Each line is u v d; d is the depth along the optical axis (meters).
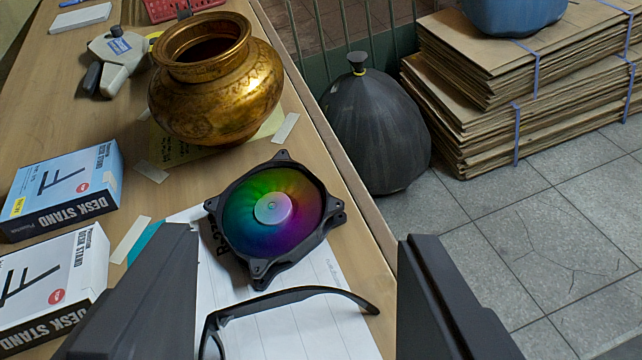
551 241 1.347
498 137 1.533
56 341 0.451
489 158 1.557
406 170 1.501
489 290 1.263
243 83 0.575
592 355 1.096
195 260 0.090
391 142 1.463
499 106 1.495
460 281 0.073
